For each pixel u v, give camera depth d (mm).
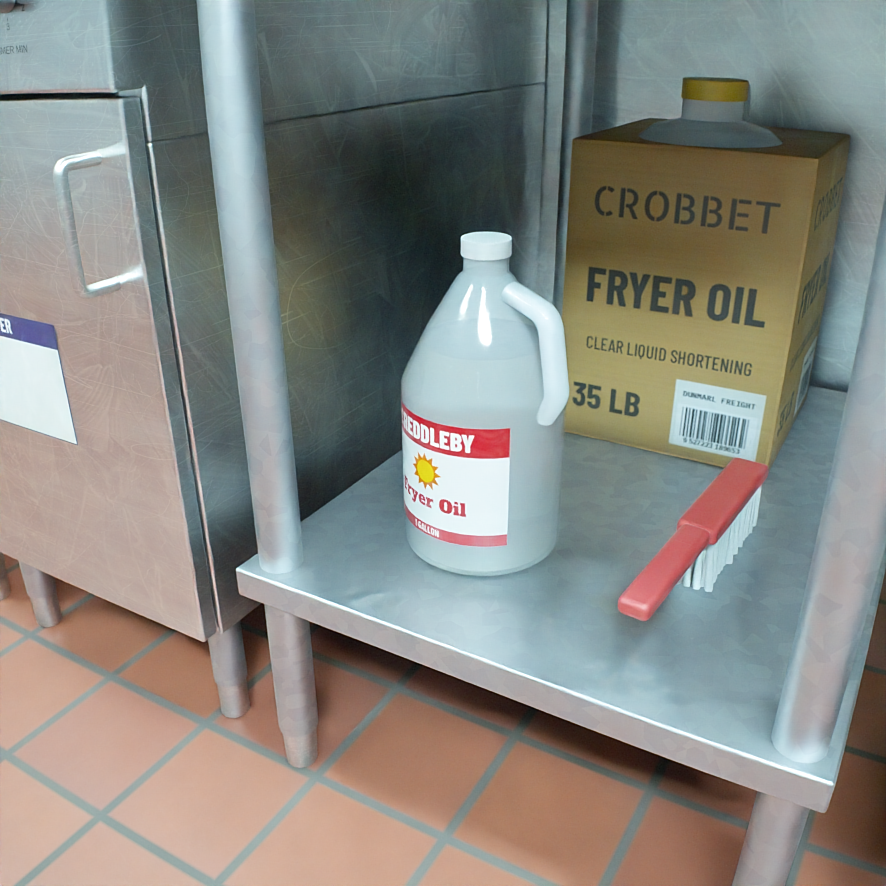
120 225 676
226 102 609
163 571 833
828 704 560
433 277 1071
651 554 814
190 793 874
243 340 690
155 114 654
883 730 942
